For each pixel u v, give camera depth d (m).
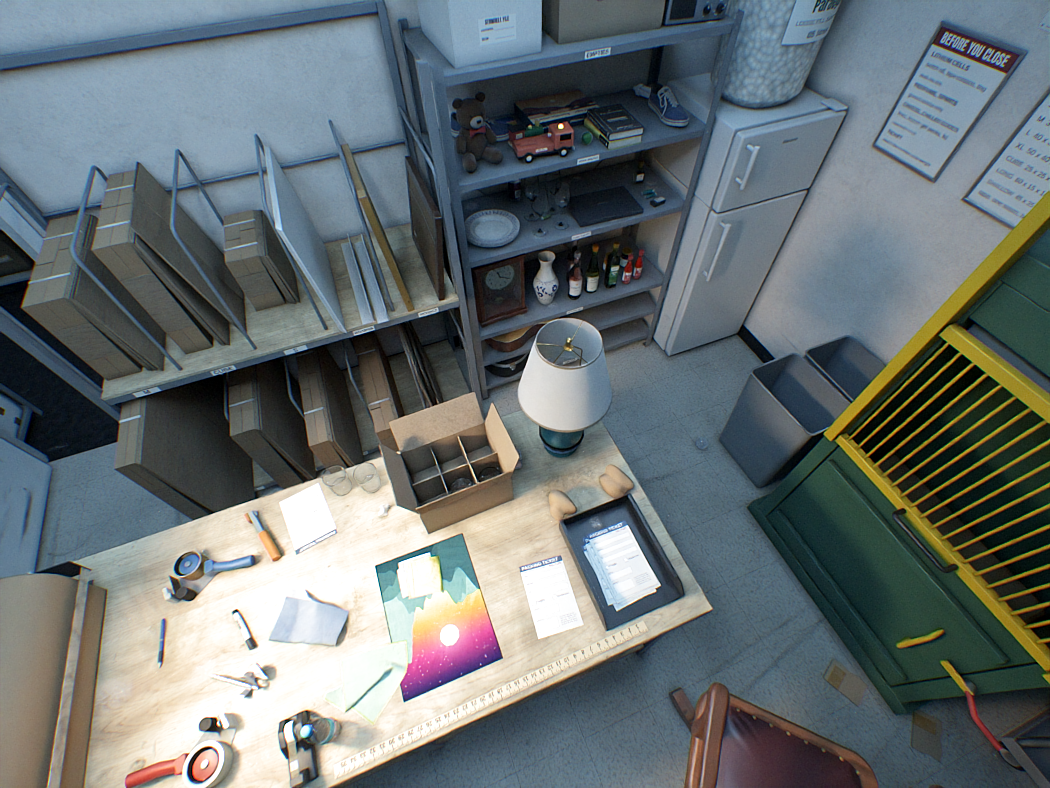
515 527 1.595
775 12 1.824
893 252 2.135
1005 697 2.033
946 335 1.309
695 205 2.416
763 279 2.860
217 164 1.953
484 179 1.899
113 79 1.649
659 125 2.124
